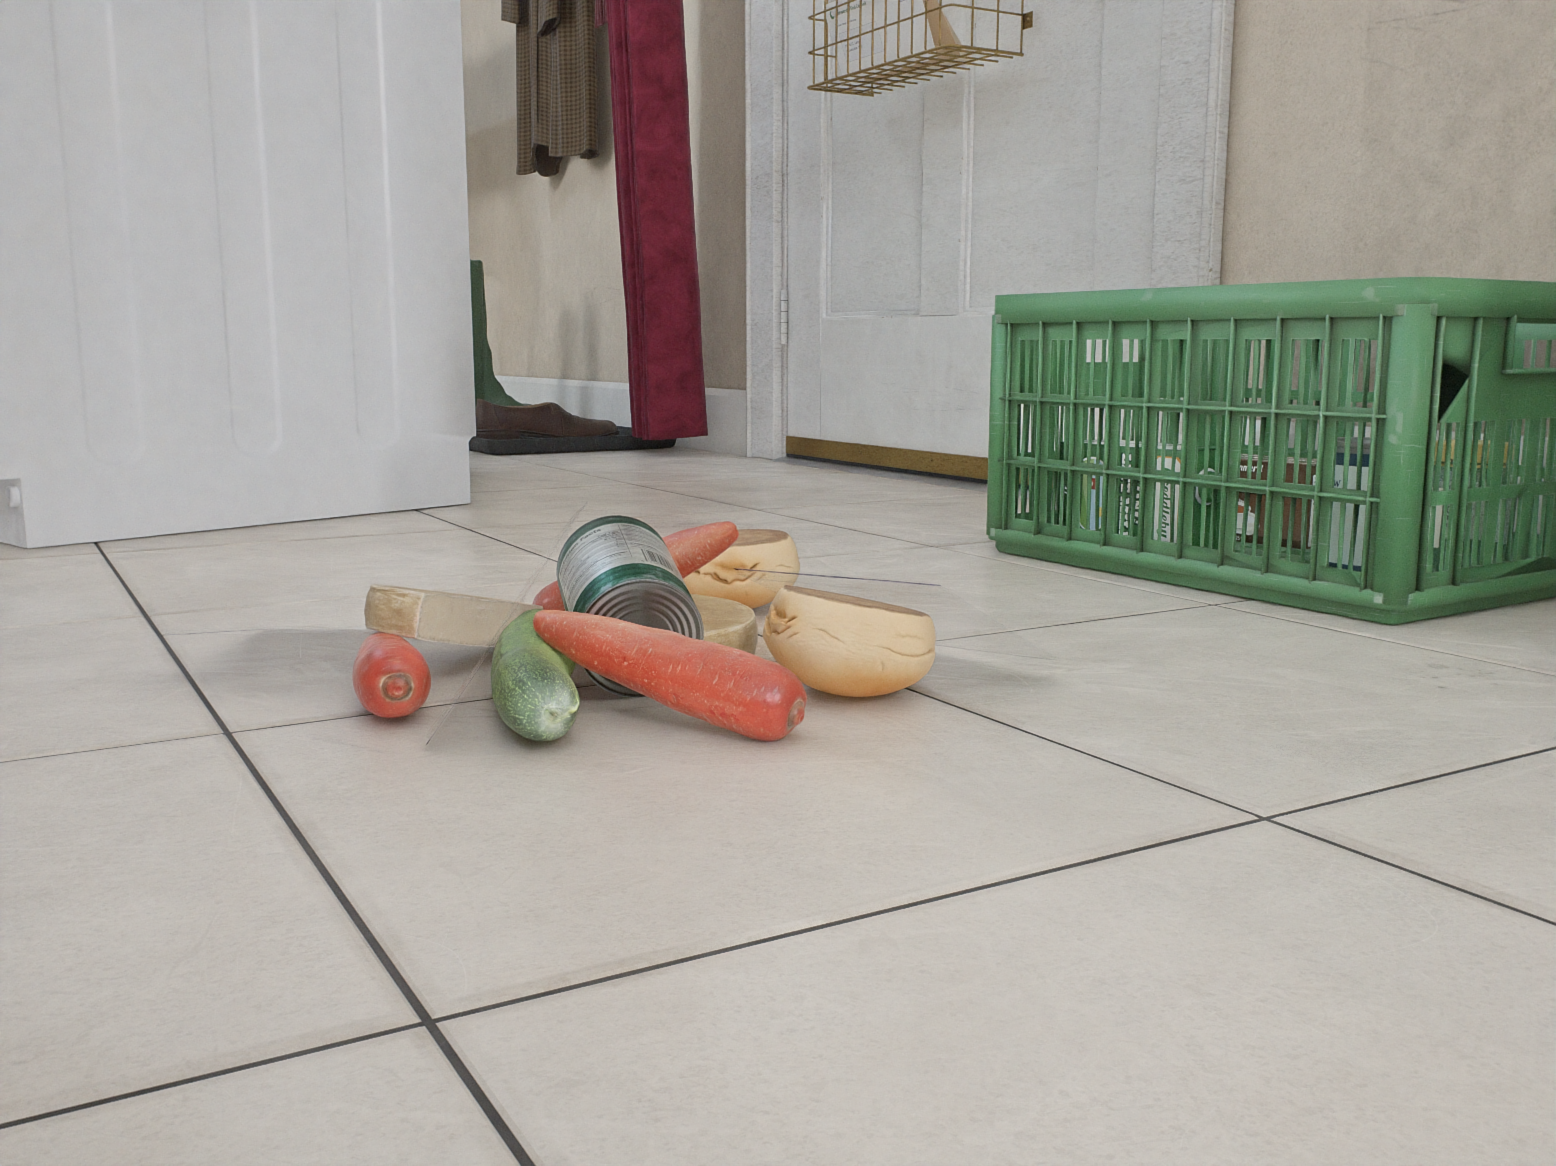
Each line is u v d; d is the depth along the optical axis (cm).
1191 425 110.9
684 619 76.6
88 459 136.8
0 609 103.5
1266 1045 39.3
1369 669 84.7
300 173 149.9
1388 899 49.6
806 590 79.0
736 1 238.9
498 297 355.7
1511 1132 34.9
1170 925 47.4
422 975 43.6
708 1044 39.3
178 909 48.6
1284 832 56.4
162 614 102.2
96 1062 38.2
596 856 53.7
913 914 48.3
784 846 54.7
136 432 140.3
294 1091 36.8
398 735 70.3
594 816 58.2
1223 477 107.8
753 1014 41.0
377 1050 38.9
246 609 103.5
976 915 48.2
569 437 252.3
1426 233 131.2
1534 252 122.4
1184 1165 33.5
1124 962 44.5
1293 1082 37.3
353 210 155.4
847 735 70.3
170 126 139.0
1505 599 104.4
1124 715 74.2
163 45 137.7
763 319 236.3
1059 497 131.2
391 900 49.4
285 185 148.8
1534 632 95.6
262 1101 36.3
